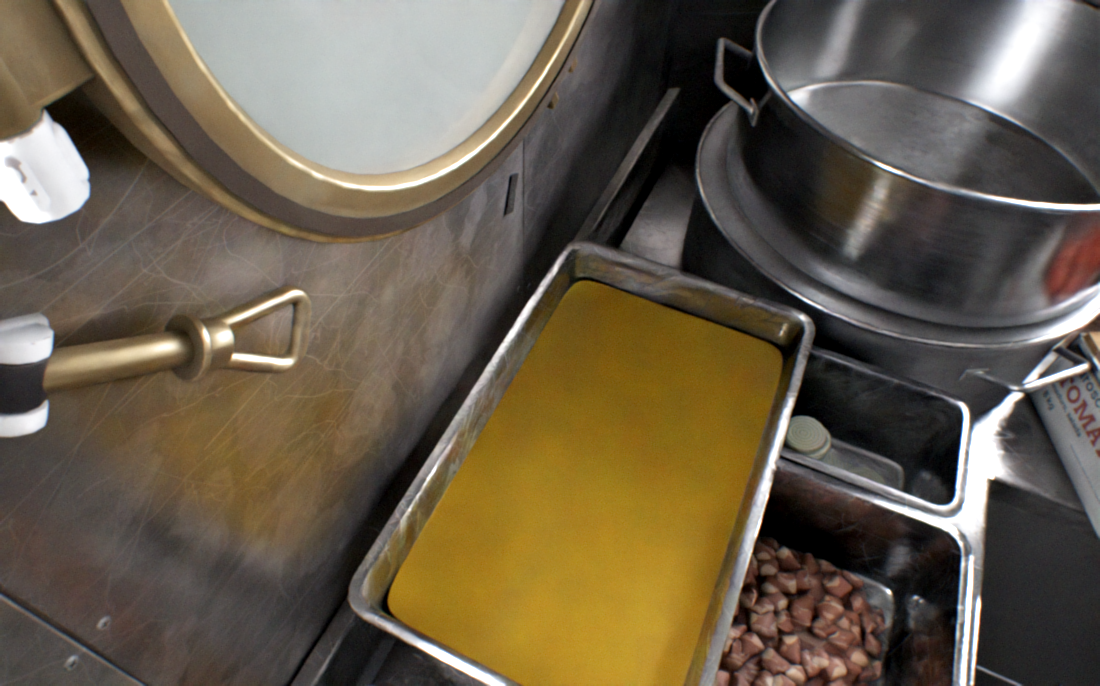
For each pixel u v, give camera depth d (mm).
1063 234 760
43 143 230
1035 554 1097
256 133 300
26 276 303
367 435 663
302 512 600
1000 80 1135
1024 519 1054
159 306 377
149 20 239
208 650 538
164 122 258
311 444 574
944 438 896
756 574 839
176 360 356
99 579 406
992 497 1008
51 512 358
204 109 272
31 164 230
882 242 832
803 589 830
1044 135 1119
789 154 870
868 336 908
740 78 1356
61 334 328
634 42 1032
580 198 1055
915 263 828
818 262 908
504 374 842
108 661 442
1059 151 1102
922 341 869
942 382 943
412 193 423
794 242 922
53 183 238
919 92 1198
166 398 405
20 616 363
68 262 319
